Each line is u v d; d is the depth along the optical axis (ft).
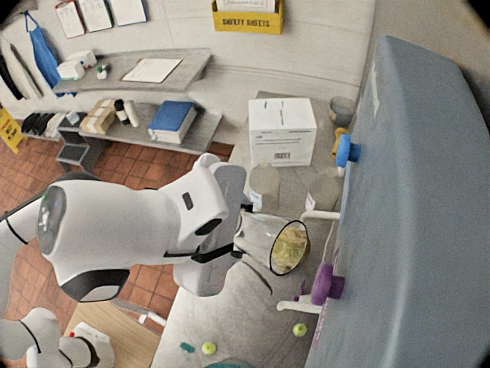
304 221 1.684
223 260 1.304
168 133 5.238
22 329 1.366
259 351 2.124
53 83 5.802
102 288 0.841
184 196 0.972
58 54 5.036
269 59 4.200
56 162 7.638
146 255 0.883
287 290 2.404
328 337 0.725
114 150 7.541
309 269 2.487
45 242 0.628
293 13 3.302
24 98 7.253
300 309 1.304
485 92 0.571
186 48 4.412
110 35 4.377
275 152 2.892
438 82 0.645
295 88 4.579
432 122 0.553
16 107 8.027
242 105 5.349
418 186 0.466
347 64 3.773
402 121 0.567
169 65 4.284
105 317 2.803
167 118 5.273
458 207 0.430
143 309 4.476
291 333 2.187
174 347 2.179
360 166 0.960
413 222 0.433
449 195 0.447
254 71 4.519
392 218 0.485
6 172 7.860
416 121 0.556
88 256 0.698
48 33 4.381
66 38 4.527
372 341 0.381
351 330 0.529
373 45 2.909
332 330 0.710
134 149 7.462
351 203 1.005
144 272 5.580
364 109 1.040
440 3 0.804
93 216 0.690
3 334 1.098
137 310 4.273
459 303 0.333
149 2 3.593
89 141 6.662
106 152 7.542
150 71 4.260
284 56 4.057
